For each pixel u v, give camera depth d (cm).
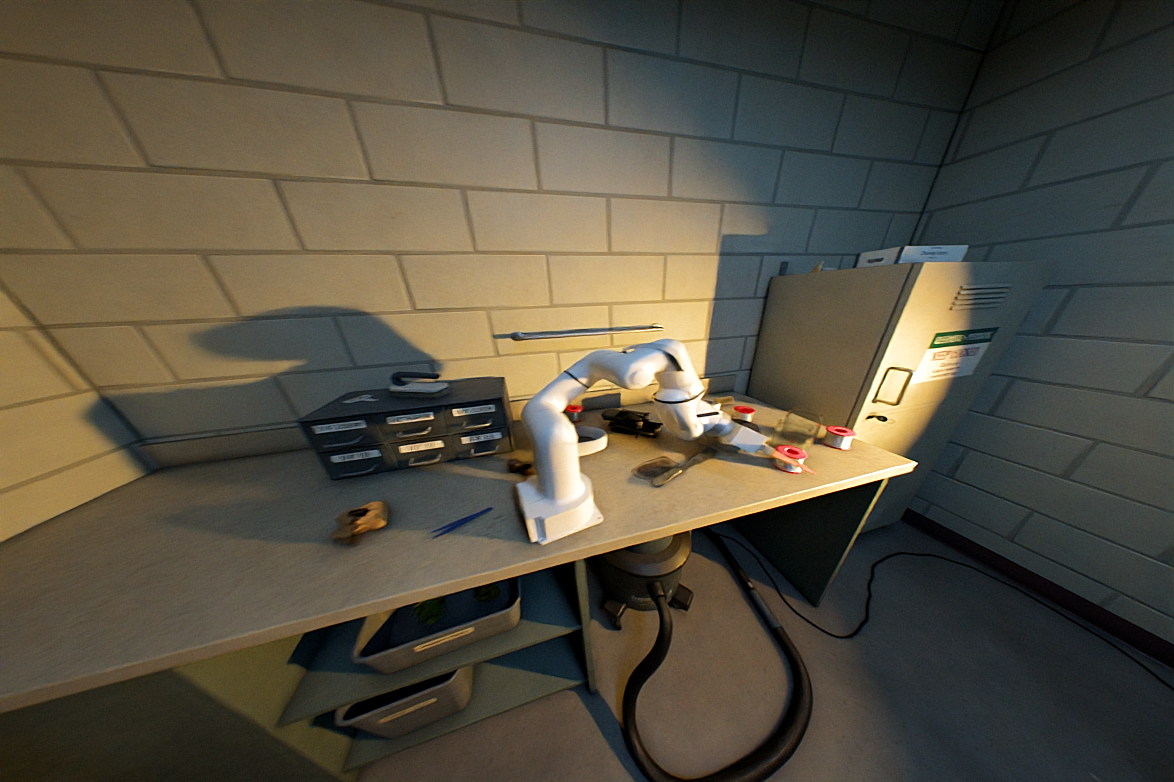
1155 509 76.3
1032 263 74.4
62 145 51.5
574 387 55.7
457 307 79.6
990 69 89.6
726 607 96.9
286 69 54.7
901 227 109.3
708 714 72.3
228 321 67.9
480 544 47.2
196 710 41.9
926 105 92.1
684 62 70.8
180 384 70.3
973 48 88.6
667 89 72.0
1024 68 84.1
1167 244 69.8
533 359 91.8
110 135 52.4
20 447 55.4
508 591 70.5
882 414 84.8
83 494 62.0
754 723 70.5
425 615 64.4
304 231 64.8
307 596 39.7
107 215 56.3
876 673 78.8
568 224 78.6
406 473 68.2
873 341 75.5
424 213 69.3
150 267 60.7
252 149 57.7
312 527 52.3
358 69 57.1
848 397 83.5
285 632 36.7
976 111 93.5
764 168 86.4
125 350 65.0
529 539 47.8
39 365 59.1
